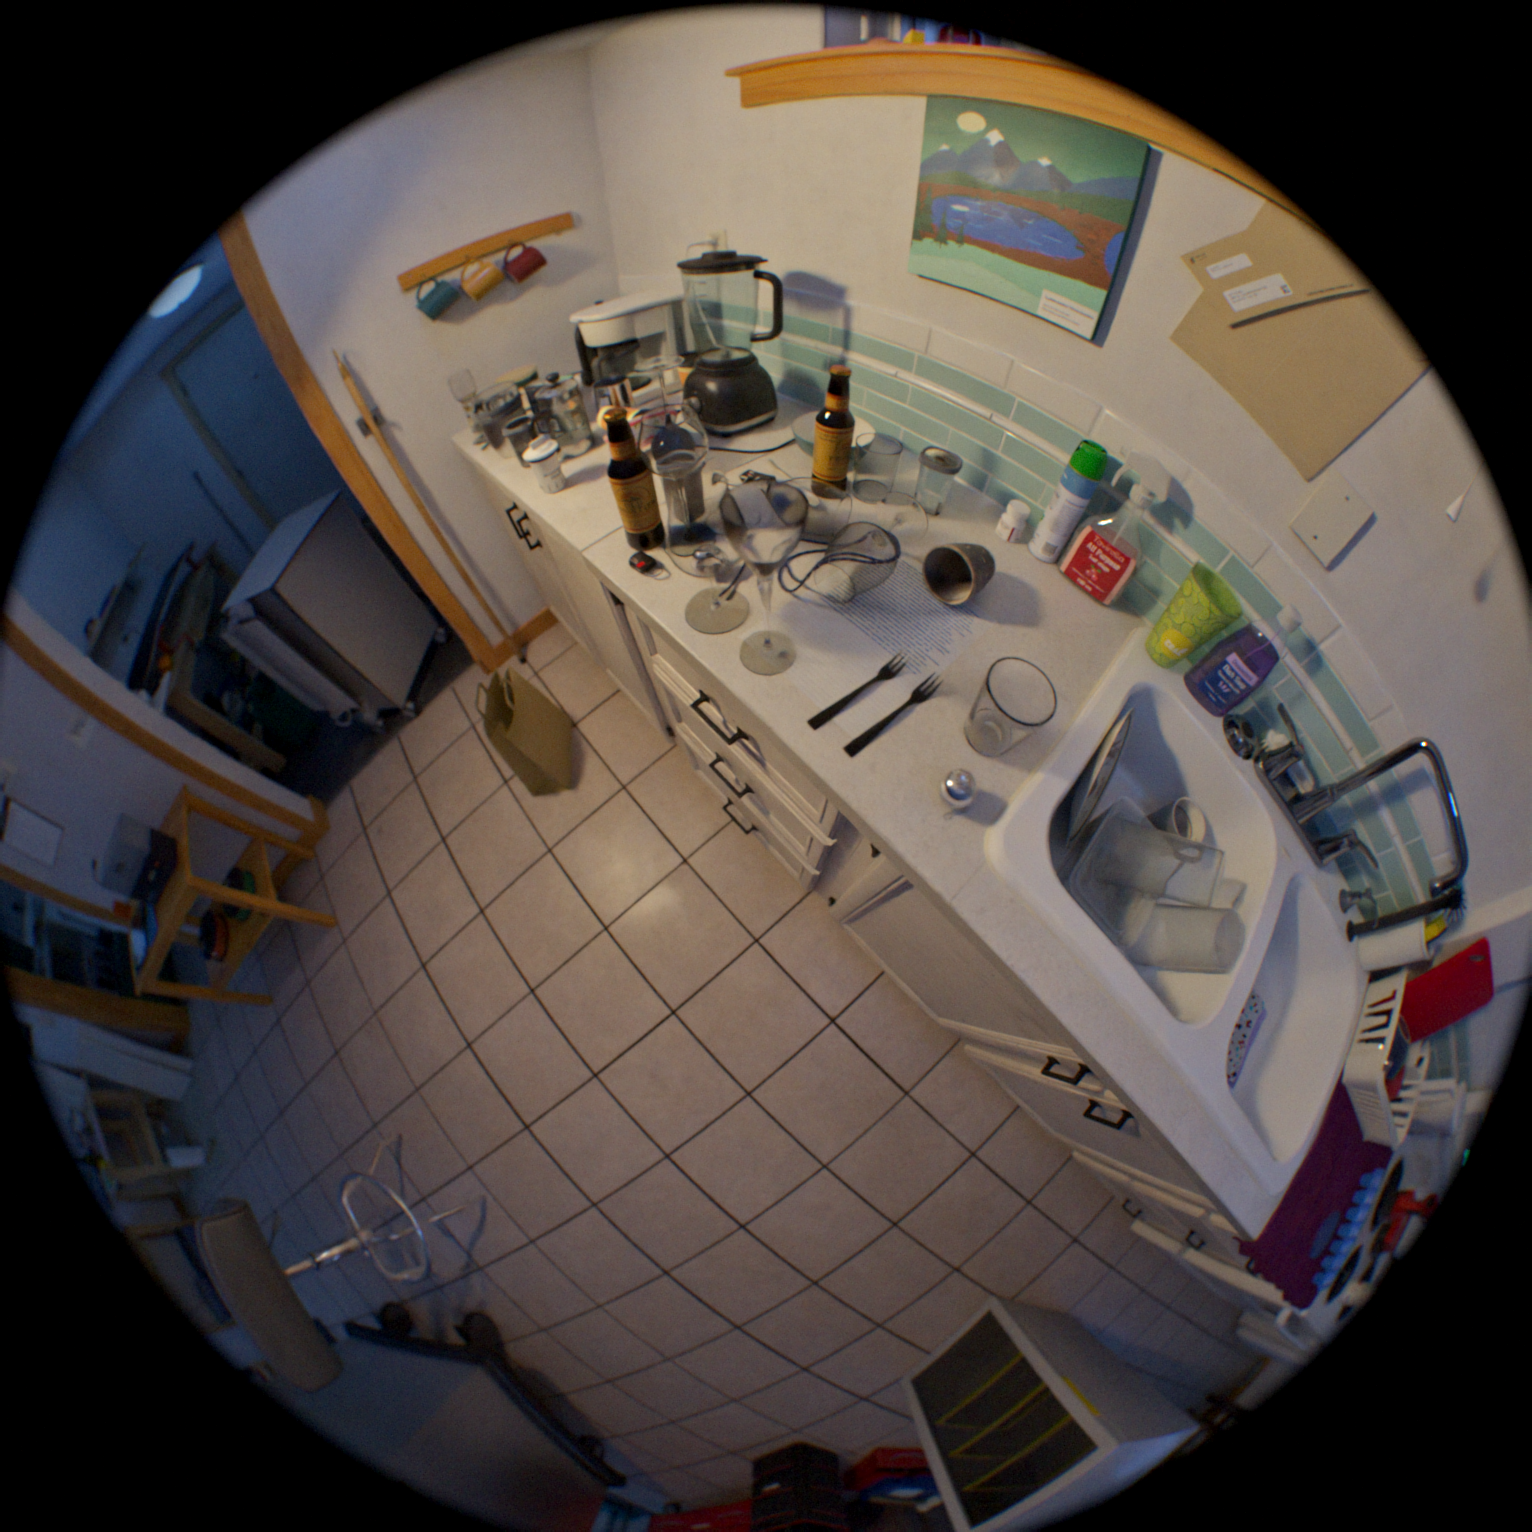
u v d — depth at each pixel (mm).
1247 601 431
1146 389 354
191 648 985
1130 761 673
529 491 745
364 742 1588
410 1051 1164
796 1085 1175
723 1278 930
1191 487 401
